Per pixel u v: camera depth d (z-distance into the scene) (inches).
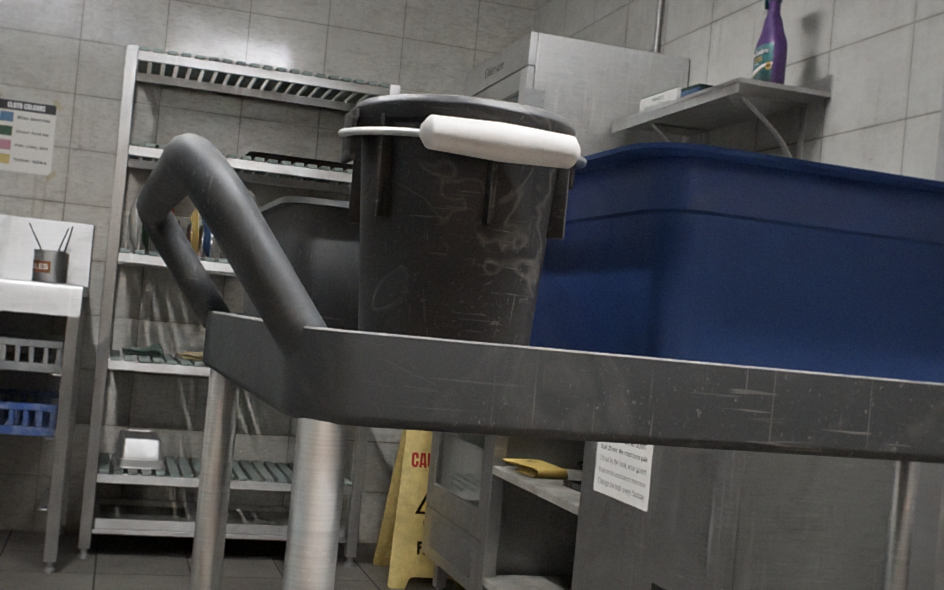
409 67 182.02
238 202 22.87
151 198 30.79
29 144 166.21
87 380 169.13
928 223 30.62
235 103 174.48
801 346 30.02
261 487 159.27
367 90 162.53
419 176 25.39
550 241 35.83
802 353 30.05
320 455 23.13
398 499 155.08
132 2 170.01
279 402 23.82
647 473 86.65
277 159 162.20
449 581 159.65
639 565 86.55
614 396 24.69
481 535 127.56
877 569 78.29
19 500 166.76
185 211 172.67
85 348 168.97
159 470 156.88
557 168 26.93
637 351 30.22
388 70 181.07
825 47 106.86
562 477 117.73
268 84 169.14
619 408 24.74
